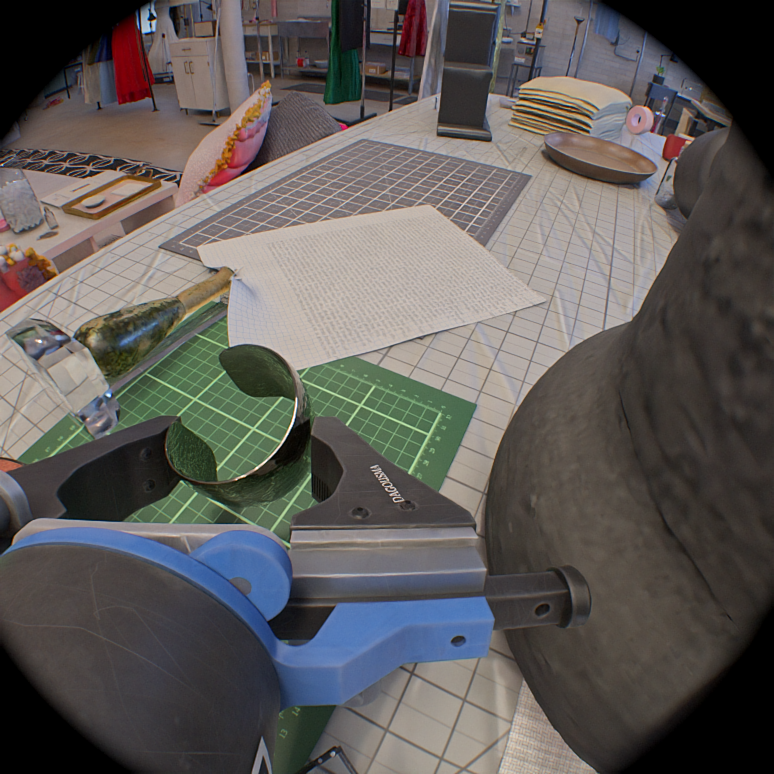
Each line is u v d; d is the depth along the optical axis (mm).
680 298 87
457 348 307
